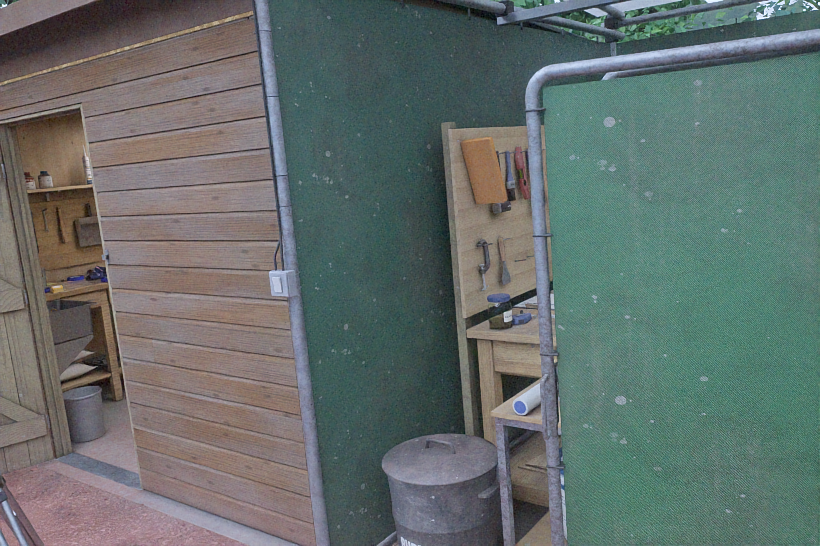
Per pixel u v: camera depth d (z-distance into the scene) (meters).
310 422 2.437
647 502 1.645
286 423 2.993
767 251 1.446
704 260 1.498
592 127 1.541
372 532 2.754
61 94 3.550
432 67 2.995
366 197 2.674
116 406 5.240
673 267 1.526
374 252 2.723
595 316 1.614
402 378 2.892
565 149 1.573
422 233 2.974
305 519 3.035
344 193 2.573
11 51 3.764
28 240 4.143
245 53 2.741
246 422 3.153
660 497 1.630
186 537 3.258
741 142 1.429
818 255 1.410
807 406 1.469
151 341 3.483
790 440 1.494
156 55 3.055
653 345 1.574
